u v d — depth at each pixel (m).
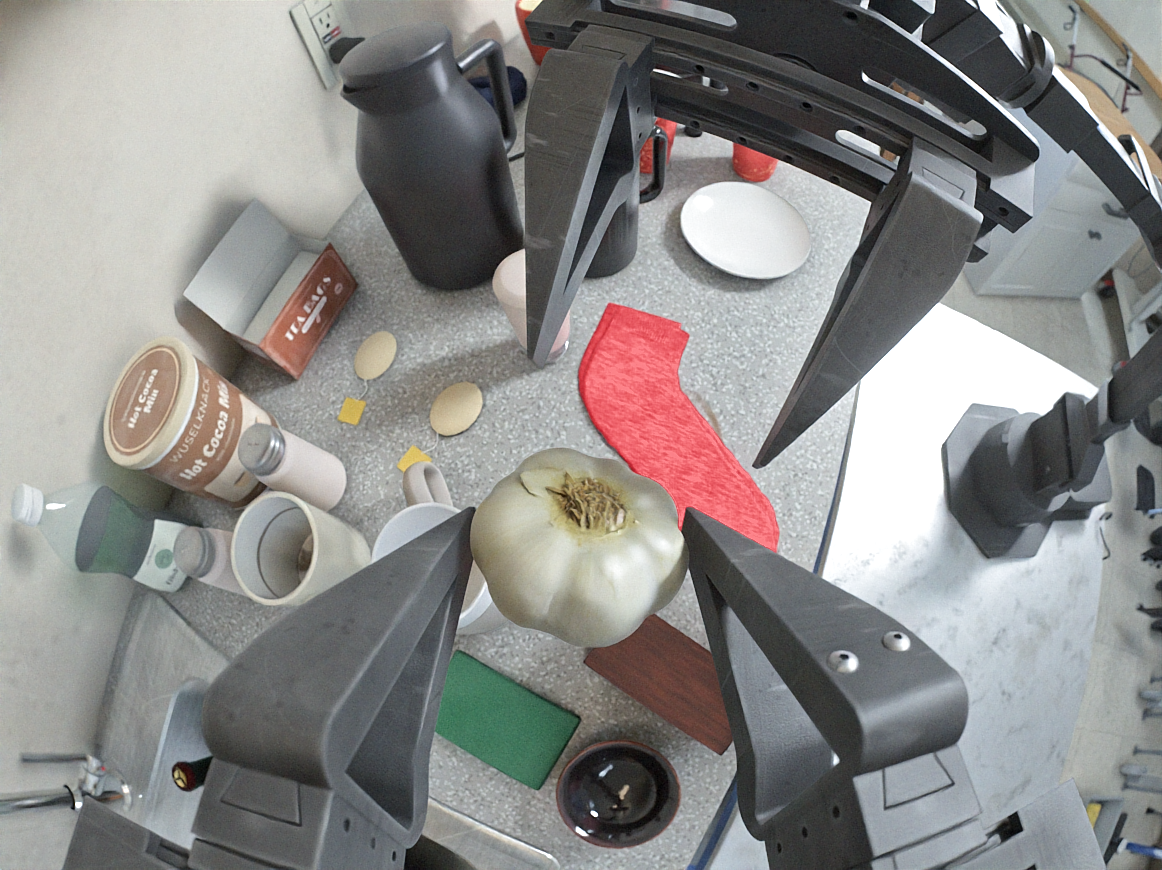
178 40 0.248
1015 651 0.430
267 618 0.391
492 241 0.454
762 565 0.092
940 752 0.050
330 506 0.416
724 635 0.098
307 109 0.432
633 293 0.483
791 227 0.492
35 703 0.258
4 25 0.093
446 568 0.098
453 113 0.333
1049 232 1.133
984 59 0.129
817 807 0.057
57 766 0.272
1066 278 1.363
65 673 0.305
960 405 0.548
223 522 0.427
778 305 0.470
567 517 0.105
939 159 0.093
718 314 0.469
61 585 0.305
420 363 0.472
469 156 0.360
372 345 0.477
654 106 0.135
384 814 0.062
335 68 0.429
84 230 0.256
